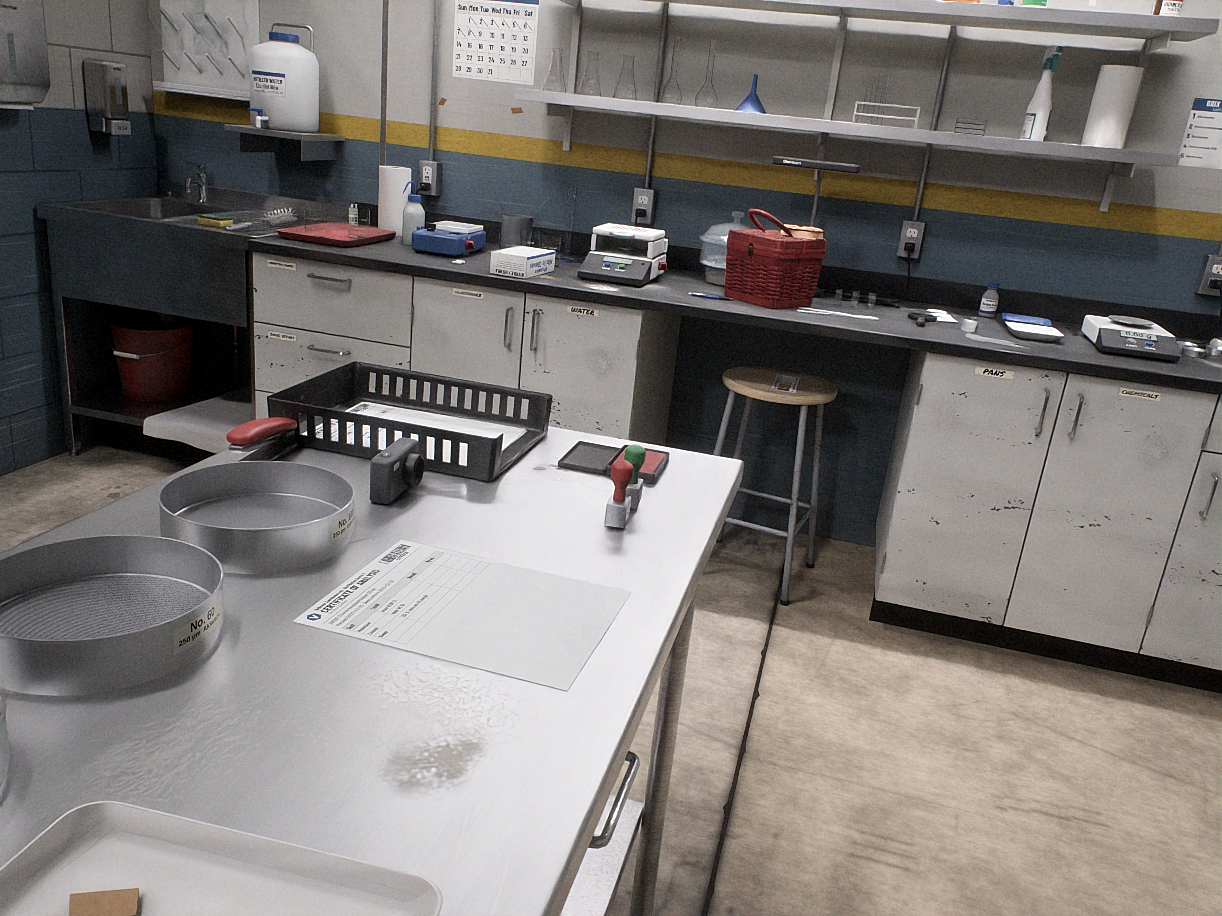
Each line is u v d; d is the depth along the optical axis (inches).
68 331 139.00
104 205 141.80
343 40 140.63
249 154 149.28
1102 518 108.00
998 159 124.30
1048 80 114.42
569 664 36.67
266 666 34.64
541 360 118.81
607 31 131.40
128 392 146.20
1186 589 108.01
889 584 116.15
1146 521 106.96
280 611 38.28
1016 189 124.78
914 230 127.28
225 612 37.81
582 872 62.50
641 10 129.60
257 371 129.07
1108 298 125.82
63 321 137.87
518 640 37.93
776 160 119.26
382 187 137.63
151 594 37.72
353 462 54.17
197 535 40.34
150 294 132.38
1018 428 107.40
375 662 35.56
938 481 111.21
